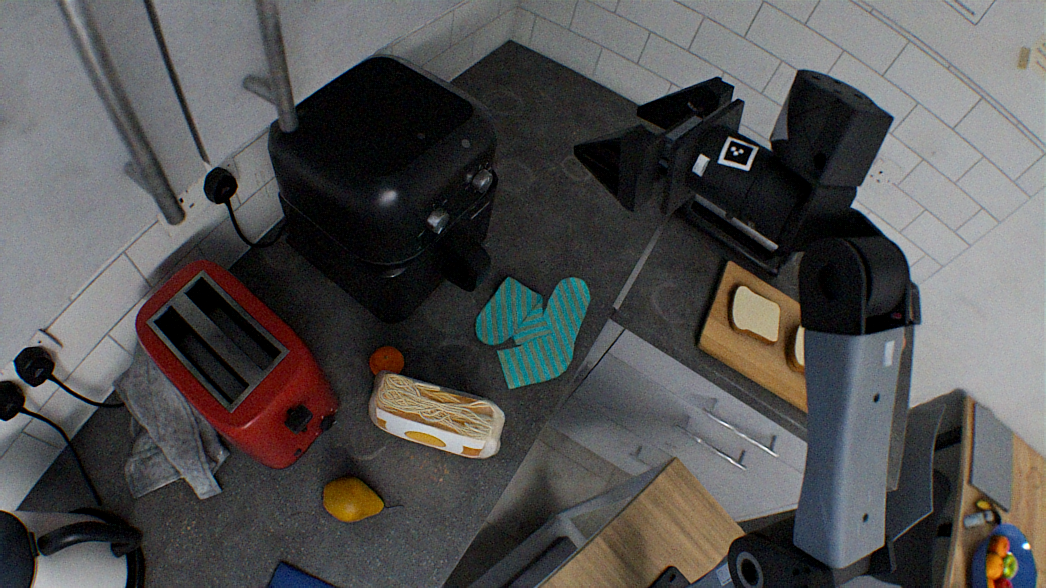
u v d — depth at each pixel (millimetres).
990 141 801
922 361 1311
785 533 366
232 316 637
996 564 884
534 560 1317
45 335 487
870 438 293
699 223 961
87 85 183
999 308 1036
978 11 657
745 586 372
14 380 460
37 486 551
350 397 746
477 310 864
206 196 659
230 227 763
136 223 259
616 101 1237
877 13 781
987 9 644
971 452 1123
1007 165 807
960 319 1136
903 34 778
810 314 314
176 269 689
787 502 1153
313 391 602
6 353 201
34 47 146
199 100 256
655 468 851
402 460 716
